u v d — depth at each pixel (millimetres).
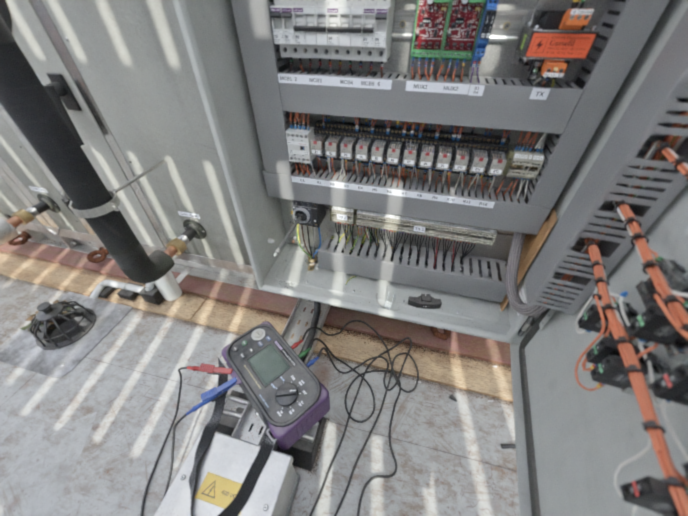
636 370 238
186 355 923
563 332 463
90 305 1065
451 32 431
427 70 494
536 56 397
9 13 642
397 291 738
